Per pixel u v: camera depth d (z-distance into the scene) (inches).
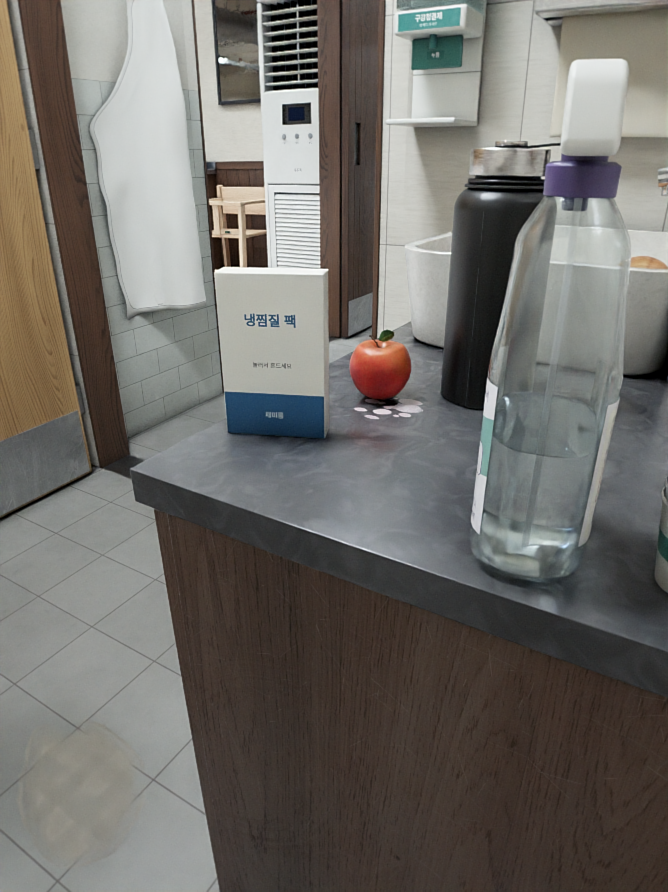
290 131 132.74
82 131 71.51
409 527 15.59
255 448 19.85
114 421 80.74
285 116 131.91
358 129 121.28
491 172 19.61
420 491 17.25
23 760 41.08
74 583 58.82
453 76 40.04
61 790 39.06
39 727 43.60
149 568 61.02
